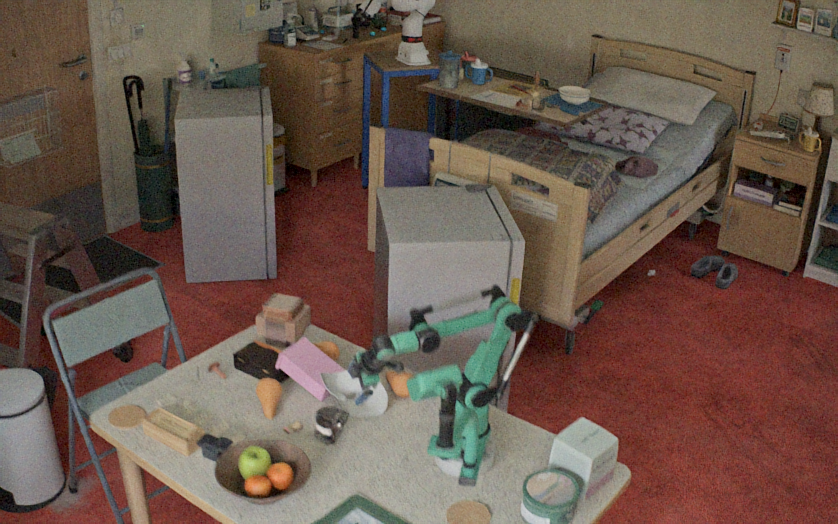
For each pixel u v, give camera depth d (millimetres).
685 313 4346
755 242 4738
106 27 4490
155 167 4798
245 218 4329
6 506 2935
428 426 2300
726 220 4806
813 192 4583
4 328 4006
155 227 4953
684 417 3584
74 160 4603
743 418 3576
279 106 5474
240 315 4204
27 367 3278
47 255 3525
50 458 2957
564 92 4160
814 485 3182
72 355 2653
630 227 3916
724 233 4840
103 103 4621
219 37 5150
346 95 5485
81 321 2681
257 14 4983
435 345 1955
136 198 5035
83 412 2761
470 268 3043
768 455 3355
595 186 3873
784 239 4621
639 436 3471
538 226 3530
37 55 4206
